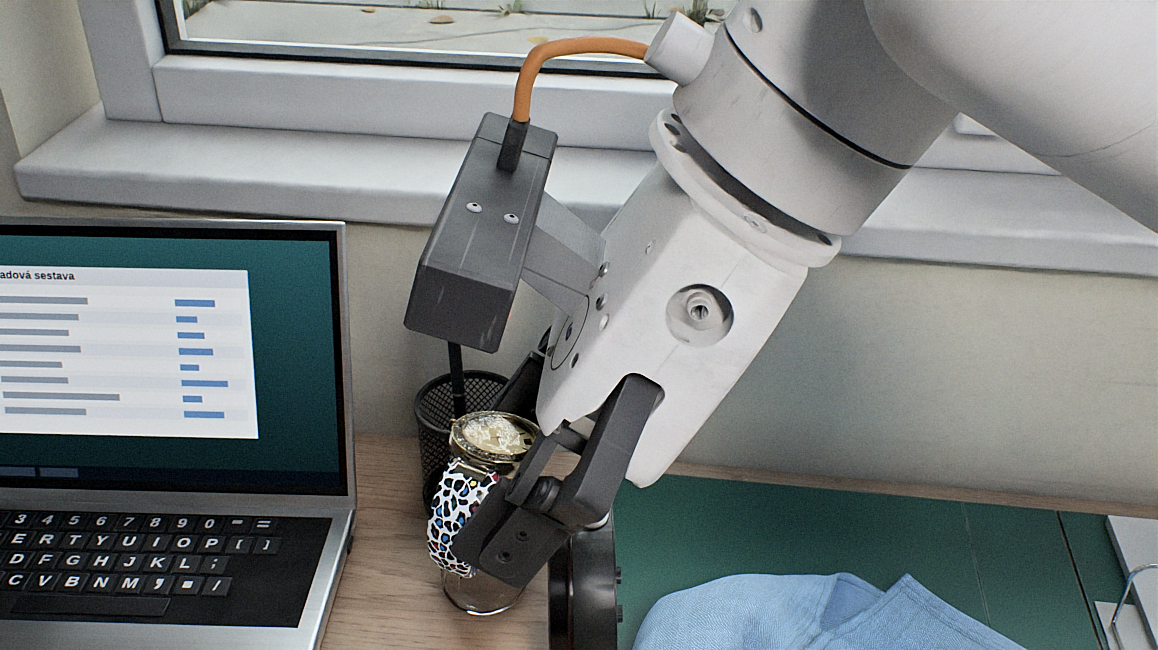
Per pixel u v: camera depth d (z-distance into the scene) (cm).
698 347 34.6
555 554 66.8
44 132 89.9
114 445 84.9
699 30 34.1
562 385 36.2
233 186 83.6
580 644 65.3
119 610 76.8
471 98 87.3
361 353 92.9
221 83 89.6
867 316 84.3
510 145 38.3
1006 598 79.9
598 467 34.4
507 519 38.8
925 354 85.4
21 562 80.7
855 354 86.2
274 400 83.5
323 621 76.6
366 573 82.2
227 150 87.9
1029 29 22.1
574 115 86.8
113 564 80.7
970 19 22.4
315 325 81.9
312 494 85.4
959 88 24.3
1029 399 86.2
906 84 31.0
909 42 24.0
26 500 86.4
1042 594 80.3
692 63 34.0
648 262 34.4
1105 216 78.6
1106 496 90.2
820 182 32.7
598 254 38.5
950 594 80.2
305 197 83.2
